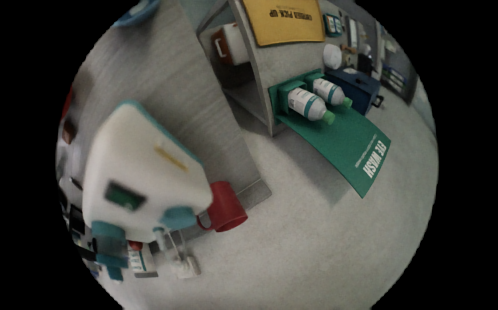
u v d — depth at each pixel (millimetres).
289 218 301
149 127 86
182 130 150
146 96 91
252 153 452
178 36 62
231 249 292
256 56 214
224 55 479
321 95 304
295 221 292
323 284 156
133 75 64
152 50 58
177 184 93
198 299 192
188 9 253
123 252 192
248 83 818
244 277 234
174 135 148
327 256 205
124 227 77
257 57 217
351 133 255
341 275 150
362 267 128
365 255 147
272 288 197
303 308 121
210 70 113
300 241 257
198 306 171
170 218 90
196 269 257
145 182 66
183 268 229
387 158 254
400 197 160
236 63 481
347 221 235
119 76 51
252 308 160
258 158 434
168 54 73
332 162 241
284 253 251
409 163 174
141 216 84
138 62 58
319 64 293
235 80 775
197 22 388
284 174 375
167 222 92
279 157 412
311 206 299
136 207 64
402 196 155
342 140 257
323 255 212
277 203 334
